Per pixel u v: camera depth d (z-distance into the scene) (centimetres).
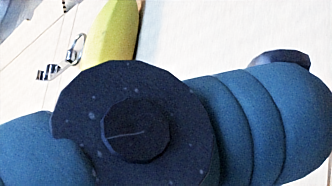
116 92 5.6
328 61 21.6
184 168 5.4
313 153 6.4
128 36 36.9
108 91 5.6
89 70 5.6
